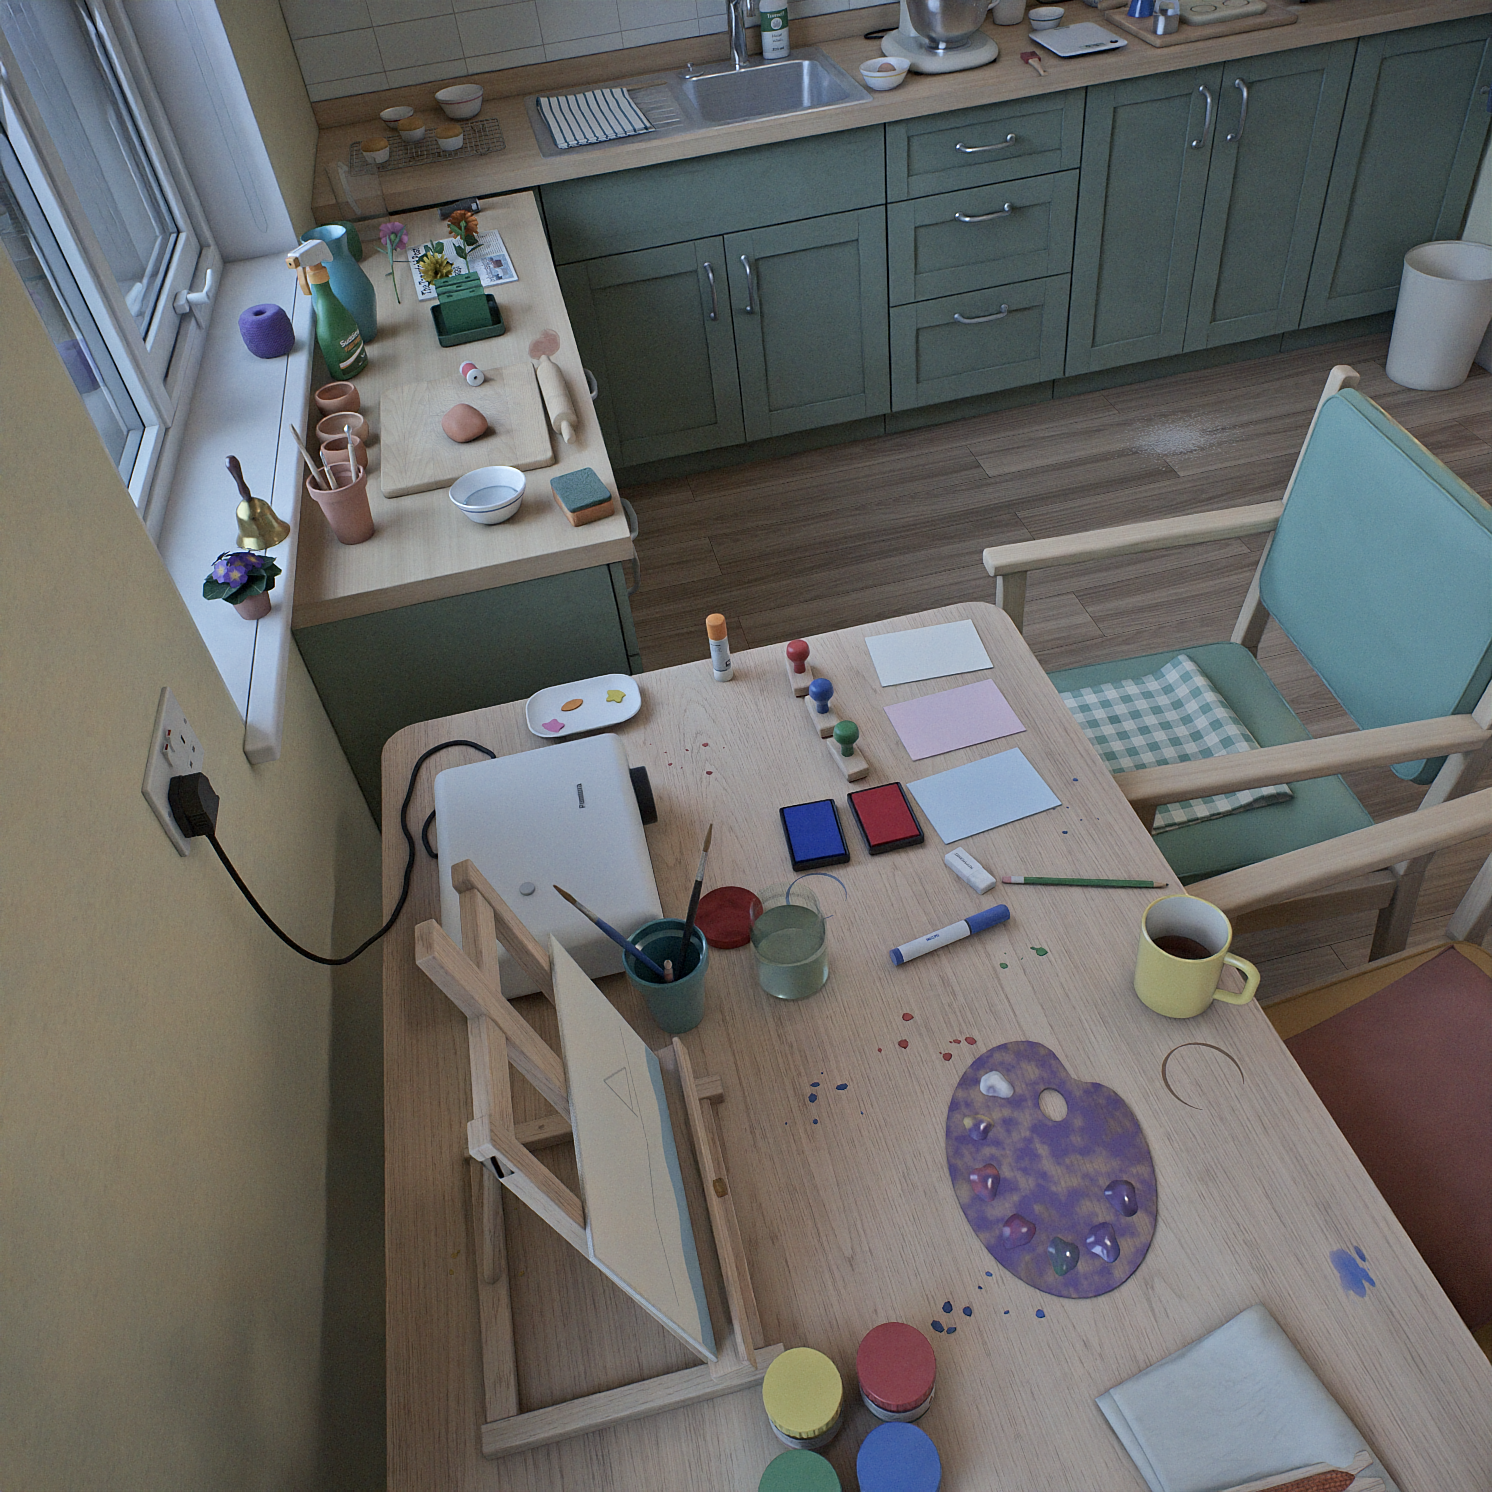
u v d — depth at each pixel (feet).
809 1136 3.833
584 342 10.182
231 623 5.108
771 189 9.707
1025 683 5.252
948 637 5.513
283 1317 3.679
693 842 4.778
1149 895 4.376
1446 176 10.939
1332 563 5.762
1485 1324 3.957
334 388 6.786
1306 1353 3.244
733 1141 3.847
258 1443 3.304
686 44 10.528
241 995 3.939
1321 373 11.634
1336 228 11.006
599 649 6.042
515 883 4.291
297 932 4.685
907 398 11.173
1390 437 5.413
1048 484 10.730
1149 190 10.422
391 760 5.296
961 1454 3.152
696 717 5.303
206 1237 3.272
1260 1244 3.459
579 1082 3.052
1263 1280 3.388
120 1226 2.828
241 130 7.645
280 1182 3.908
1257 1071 3.843
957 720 5.117
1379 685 5.523
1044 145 9.981
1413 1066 4.437
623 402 10.628
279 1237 3.793
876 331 10.684
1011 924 4.344
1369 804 7.755
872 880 4.552
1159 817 5.801
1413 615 5.250
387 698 5.956
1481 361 11.424
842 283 10.364
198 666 4.244
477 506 5.686
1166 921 4.049
